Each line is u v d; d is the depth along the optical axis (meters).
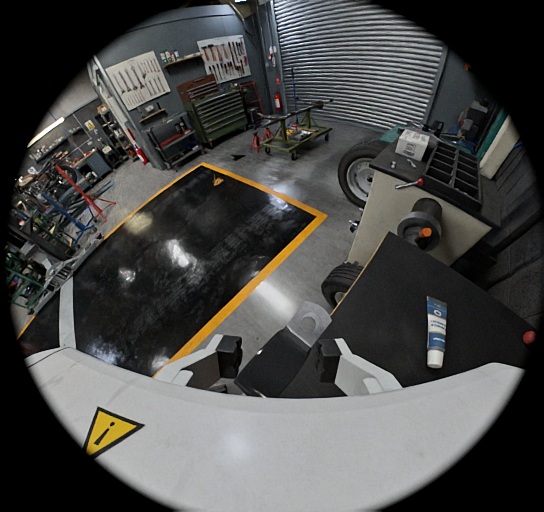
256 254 1.446
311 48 2.094
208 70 2.321
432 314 0.206
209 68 2.295
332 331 0.232
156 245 1.729
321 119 3.160
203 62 2.181
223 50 2.208
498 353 0.153
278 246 1.457
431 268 0.253
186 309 1.260
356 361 0.066
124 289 1.467
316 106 2.218
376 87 2.031
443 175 0.469
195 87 2.156
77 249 2.130
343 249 1.346
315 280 1.241
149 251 1.699
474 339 0.176
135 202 2.455
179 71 2.045
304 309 0.096
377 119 2.443
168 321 1.221
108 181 3.754
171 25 1.447
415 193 0.546
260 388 0.064
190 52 1.927
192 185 2.311
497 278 0.473
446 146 0.593
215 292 1.307
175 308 1.277
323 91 2.667
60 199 2.631
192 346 1.094
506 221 0.538
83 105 2.851
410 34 1.157
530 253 0.335
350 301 0.251
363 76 2.017
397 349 0.200
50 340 1.228
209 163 2.644
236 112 2.879
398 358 0.194
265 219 1.657
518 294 0.332
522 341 0.146
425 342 0.195
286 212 1.667
